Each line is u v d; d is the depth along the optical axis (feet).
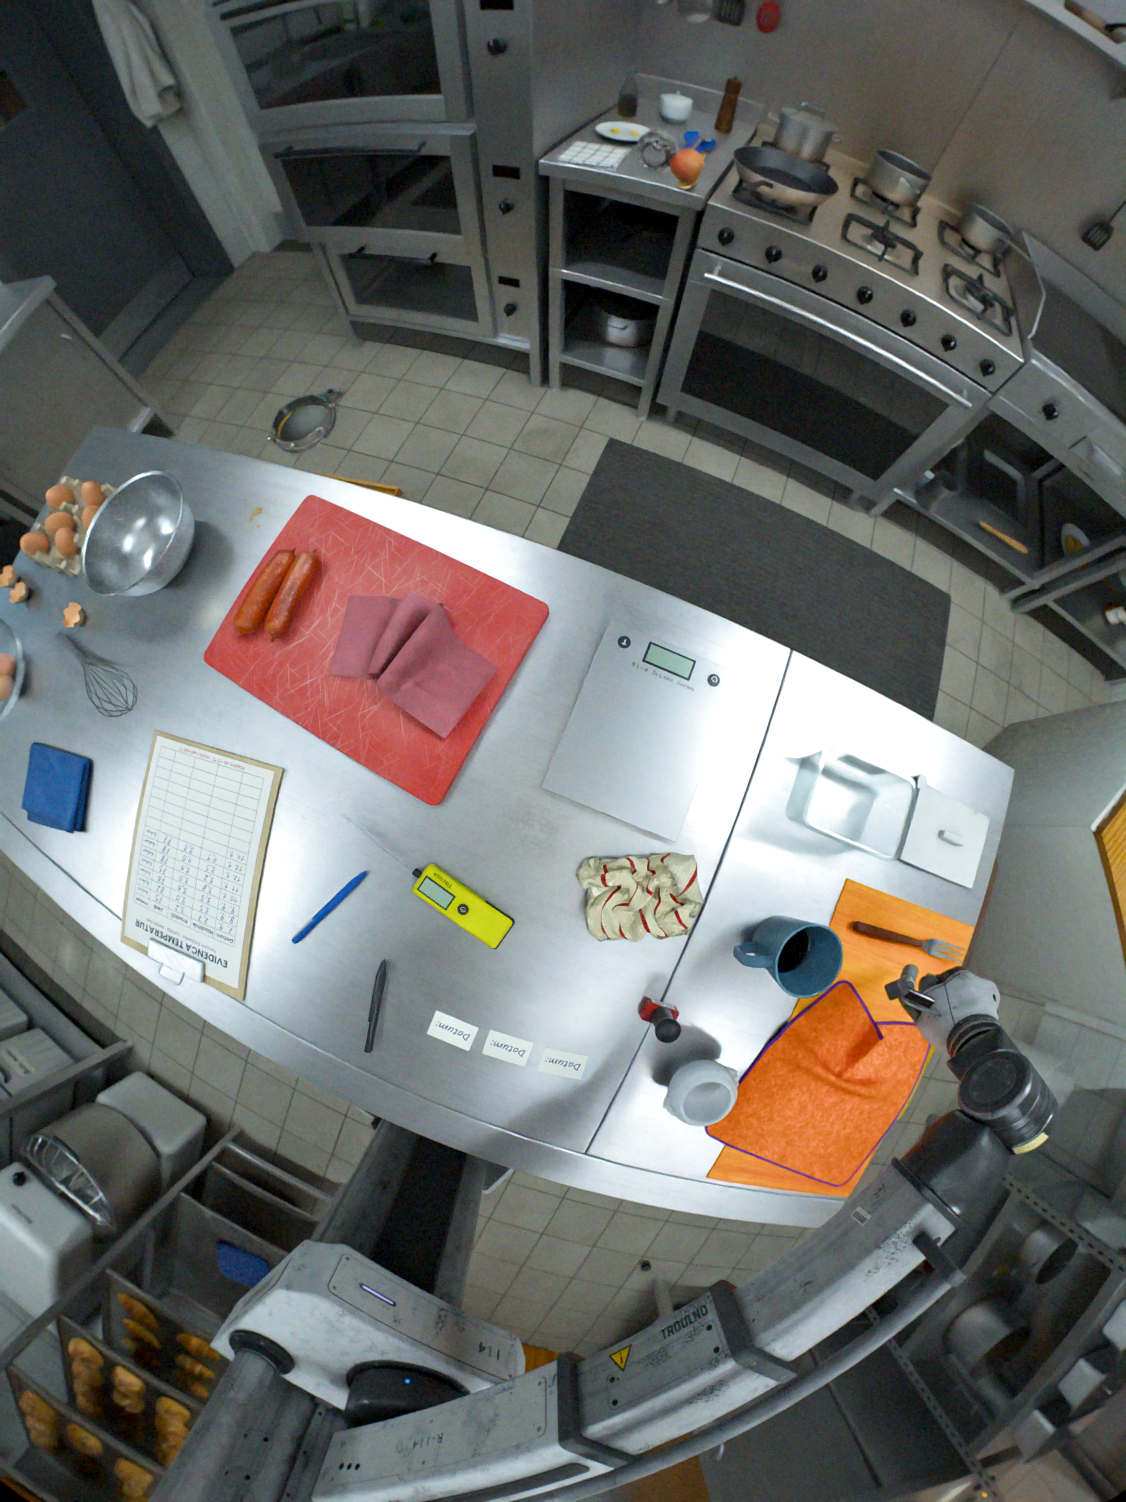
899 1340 2.939
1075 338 2.556
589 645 1.942
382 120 2.267
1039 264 2.614
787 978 1.650
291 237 5.864
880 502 5.031
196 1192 3.935
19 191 2.206
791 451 4.803
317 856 1.798
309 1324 0.981
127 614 1.903
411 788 1.802
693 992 1.775
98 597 1.910
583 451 5.319
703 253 2.991
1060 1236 2.319
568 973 1.773
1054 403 2.617
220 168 4.059
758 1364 0.616
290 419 5.271
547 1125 1.680
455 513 5.159
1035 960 3.219
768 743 1.914
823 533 5.272
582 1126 1.684
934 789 1.884
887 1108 1.693
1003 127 1.663
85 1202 2.568
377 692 1.845
